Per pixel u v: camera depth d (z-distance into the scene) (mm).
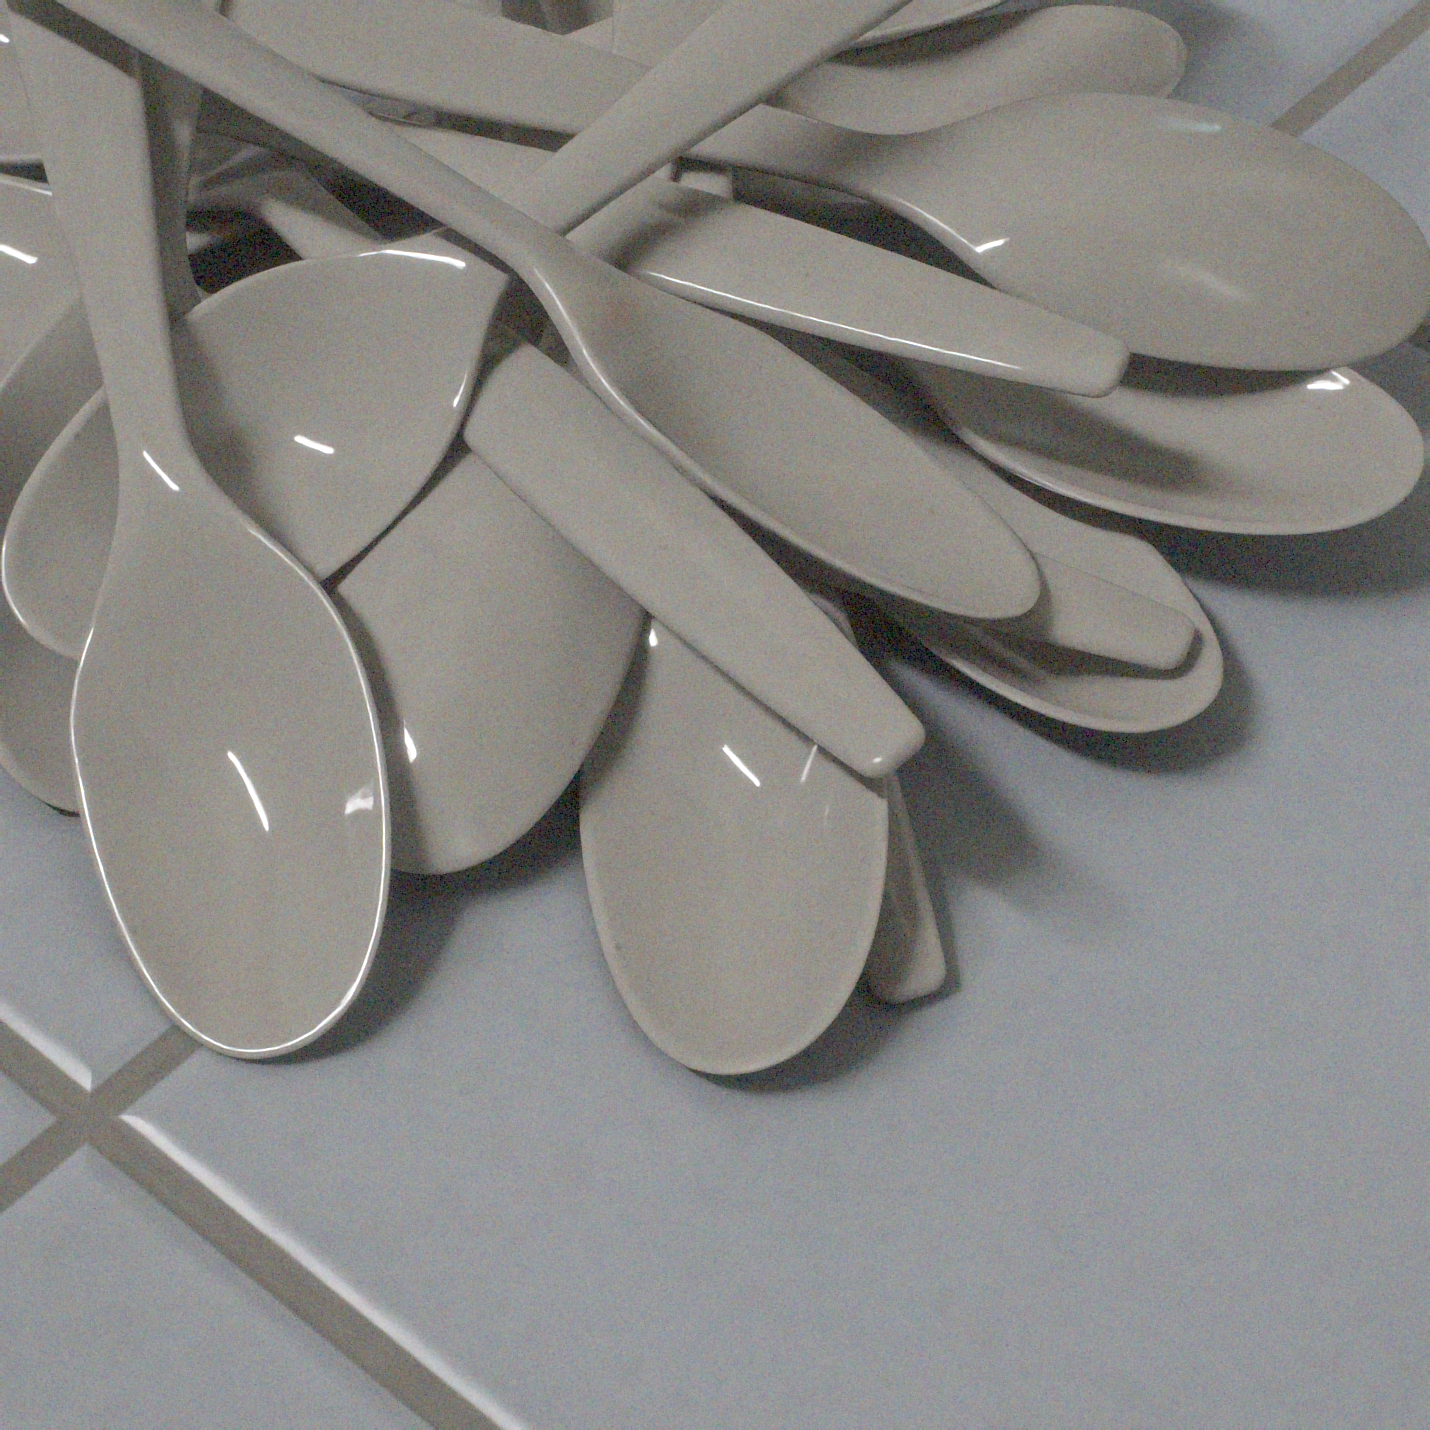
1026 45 433
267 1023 347
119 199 376
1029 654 383
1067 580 377
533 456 369
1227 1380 323
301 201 401
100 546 374
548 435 369
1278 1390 322
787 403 383
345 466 378
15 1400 319
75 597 371
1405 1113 345
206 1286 328
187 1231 332
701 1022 347
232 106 408
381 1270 329
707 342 381
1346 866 367
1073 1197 337
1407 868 367
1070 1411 320
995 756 377
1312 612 393
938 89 432
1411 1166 340
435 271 375
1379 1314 328
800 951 350
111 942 356
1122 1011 353
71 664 377
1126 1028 351
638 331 373
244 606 362
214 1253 330
